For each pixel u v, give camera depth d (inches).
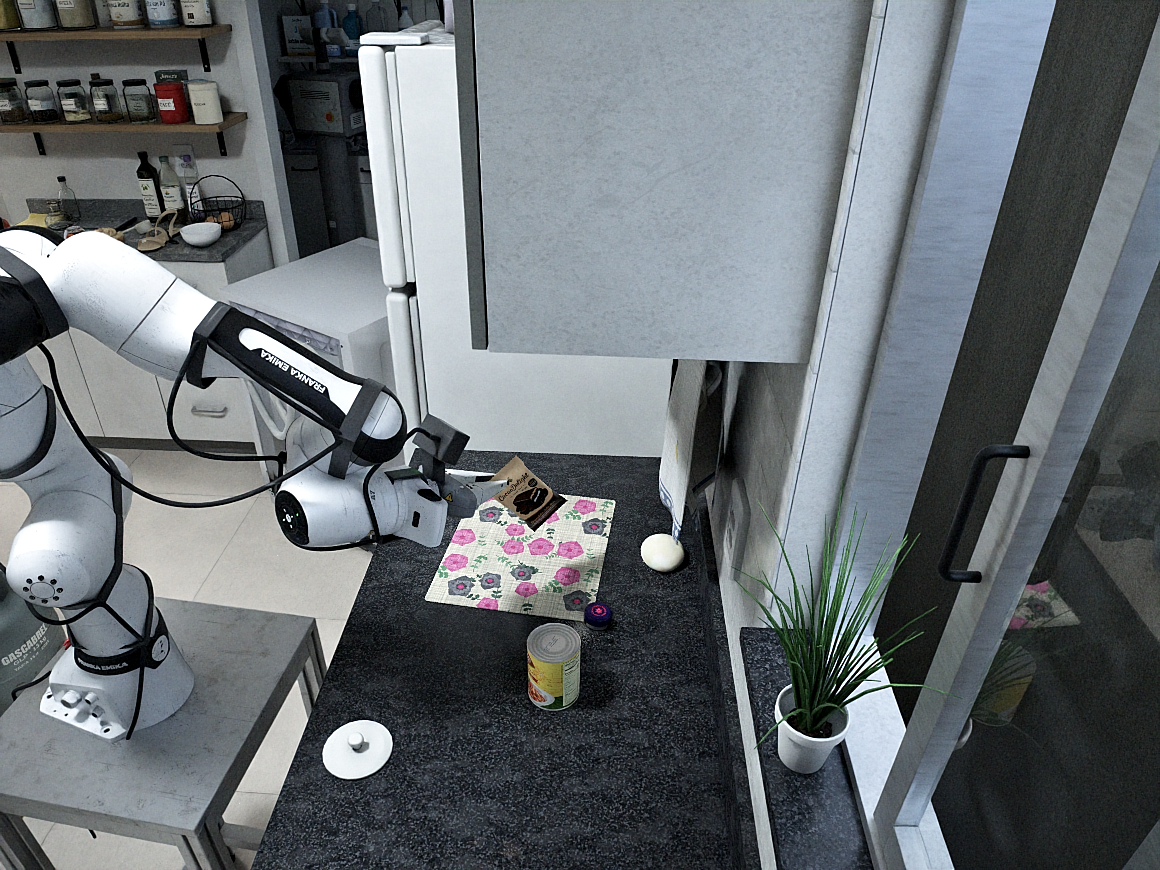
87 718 44.90
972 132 23.33
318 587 102.72
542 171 26.16
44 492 39.07
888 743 29.79
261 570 105.21
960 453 119.34
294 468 37.64
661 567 53.88
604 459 66.04
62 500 38.36
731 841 37.21
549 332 29.28
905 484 30.22
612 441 72.13
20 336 30.98
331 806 39.08
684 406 43.88
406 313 66.44
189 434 123.98
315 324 90.79
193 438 124.35
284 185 121.37
